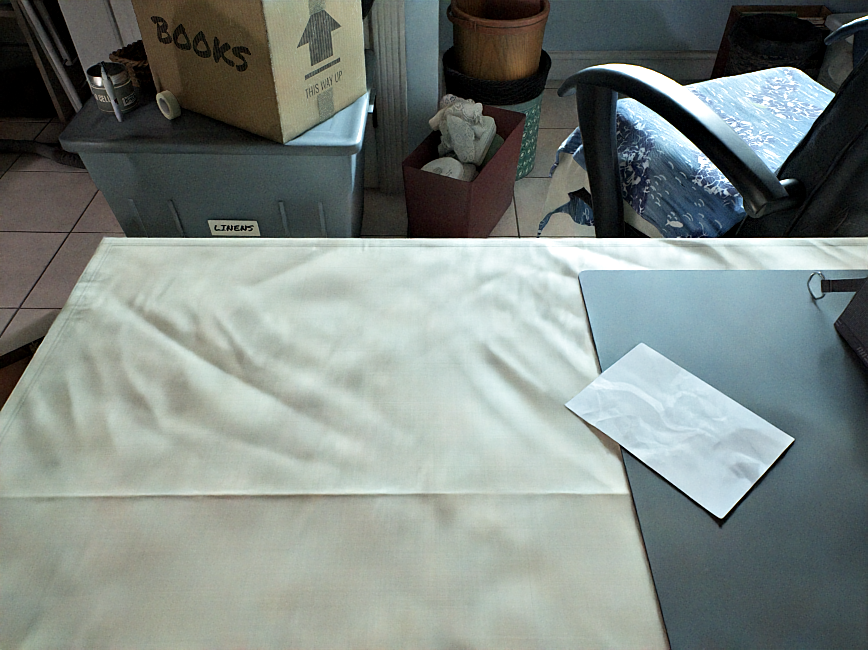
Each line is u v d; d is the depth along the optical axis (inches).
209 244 25.11
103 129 56.04
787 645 14.84
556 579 15.91
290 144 54.30
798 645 14.84
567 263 24.41
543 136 91.43
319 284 23.51
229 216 60.65
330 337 21.64
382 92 72.69
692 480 17.76
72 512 17.15
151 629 15.08
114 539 16.62
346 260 24.48
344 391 20.01
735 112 45.28
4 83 98.35
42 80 98.64
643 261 24.51
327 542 16.55
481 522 16.96
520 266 24.28
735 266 24.32
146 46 56.45
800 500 17.39
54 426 19.07
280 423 19.15
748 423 19.11
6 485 17.71
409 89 72.93
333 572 16.01
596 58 102.07
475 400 19.79
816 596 15.62
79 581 15.87
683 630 15.03
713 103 46.09
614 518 17.06
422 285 23.50
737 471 17.97
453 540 16.60
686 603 15.46
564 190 50.91
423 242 25.28
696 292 23.17
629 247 25.11
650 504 17.26
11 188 81.40
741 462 18.16
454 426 19.10
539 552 16.39
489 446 18.61
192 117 57.81
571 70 103.13
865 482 17.80
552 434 18.92
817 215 30.88
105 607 15.44
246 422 19.18
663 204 40.94
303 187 58.07
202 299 22.92
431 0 66.80
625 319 22.18
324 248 24.98
